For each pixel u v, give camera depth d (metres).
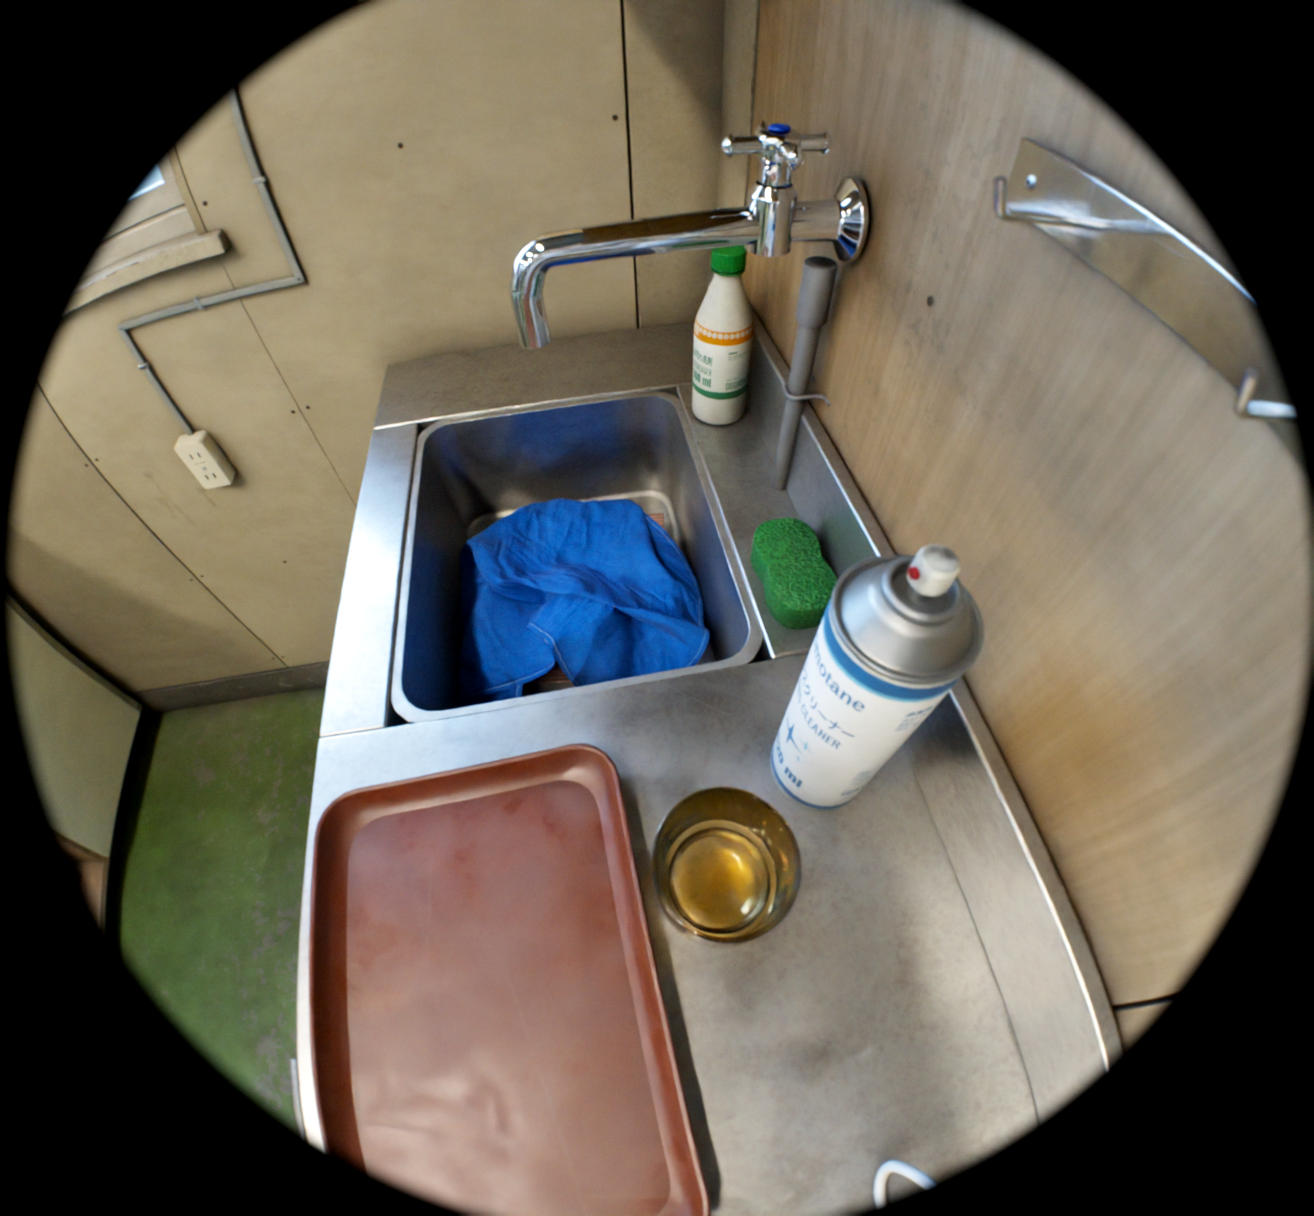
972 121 0.241
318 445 0.820
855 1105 0.281
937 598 0.231
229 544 0.930
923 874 0.356
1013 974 0.296
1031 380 0.249
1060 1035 0.252
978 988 0.313
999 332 0.263
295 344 0.693
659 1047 0.296
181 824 1.126
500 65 0.507
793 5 0.370
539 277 0.360
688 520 0.672
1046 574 0.263
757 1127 0.277
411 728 0.424
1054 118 0.194
